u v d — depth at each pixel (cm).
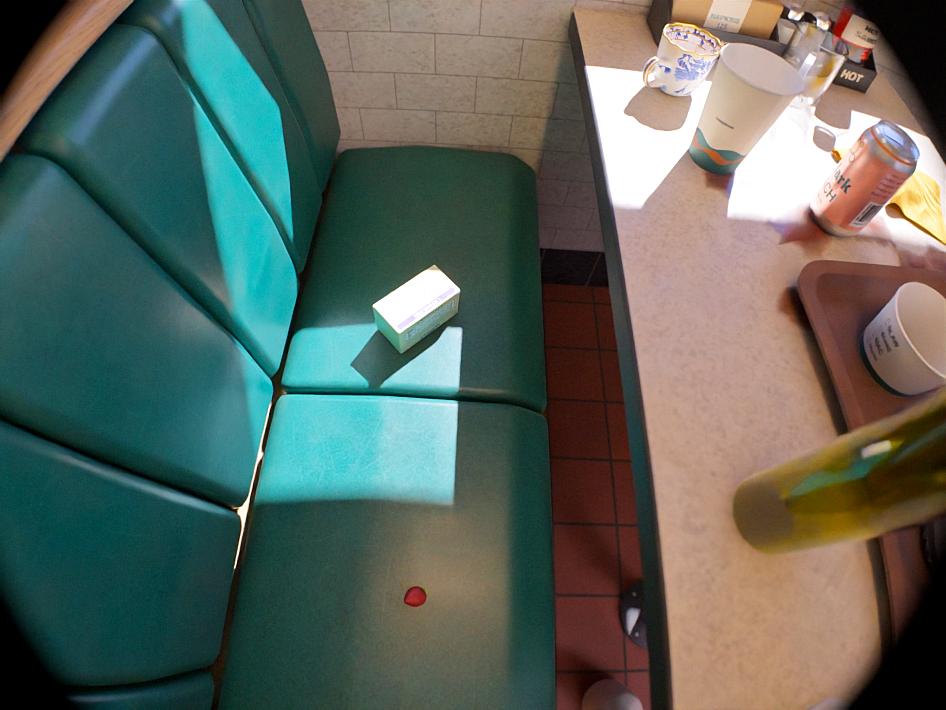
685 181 48.9
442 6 69.4
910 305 37.7
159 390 39.7
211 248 47.4
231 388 51.1
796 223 46.9
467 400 68.4
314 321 73.1
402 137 92.6
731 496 33.2
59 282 29.6
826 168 51.9
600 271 127.6
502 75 79.8
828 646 28.0
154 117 38.3
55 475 28.8
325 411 65.6
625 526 103.1
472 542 57.7
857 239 46.5
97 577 31.5
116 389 34.9
